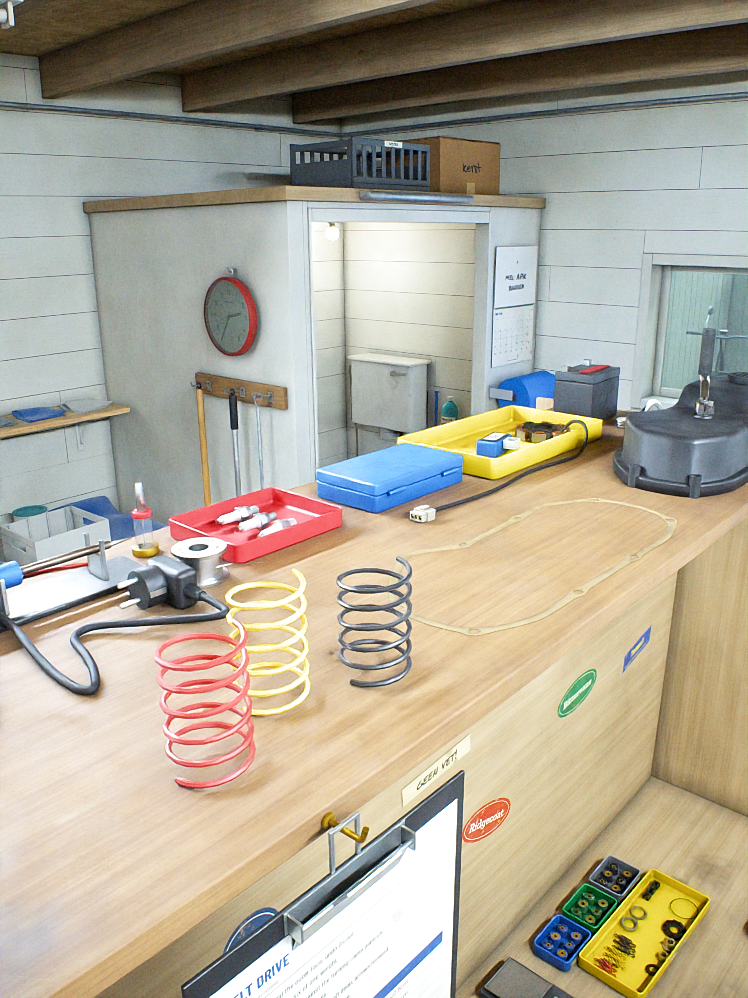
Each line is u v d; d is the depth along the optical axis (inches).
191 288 106.49
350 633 25.69
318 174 104.85
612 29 79.30
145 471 125.66
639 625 52.92
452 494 39.06
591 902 49.76
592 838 55.13
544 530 34.29
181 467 118.39
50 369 120.43
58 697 22.16
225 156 135.30
